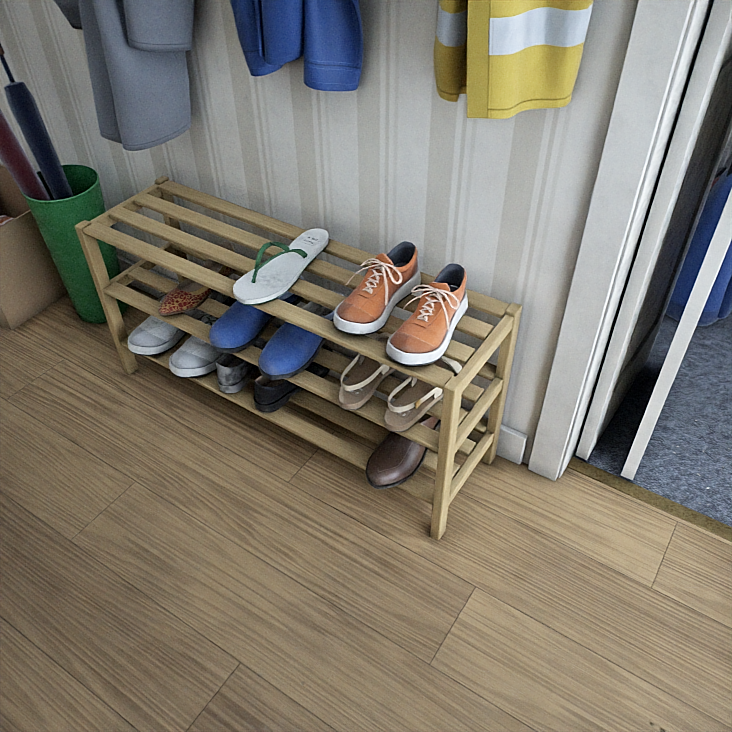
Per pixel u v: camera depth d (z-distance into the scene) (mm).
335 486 1619
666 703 1259
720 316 1984
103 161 1905
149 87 1442
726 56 1129
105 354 1960
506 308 1358
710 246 1185
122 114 1473
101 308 2022
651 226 1223
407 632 1361
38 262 2036
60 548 1506
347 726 1237
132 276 1740
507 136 1191
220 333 1504
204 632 1365
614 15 989
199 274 1450
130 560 1483
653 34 962
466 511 1565
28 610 1403
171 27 1364
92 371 1910
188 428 1754
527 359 1465
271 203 1625
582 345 1344
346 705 1263
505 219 1291
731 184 1779
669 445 1698
